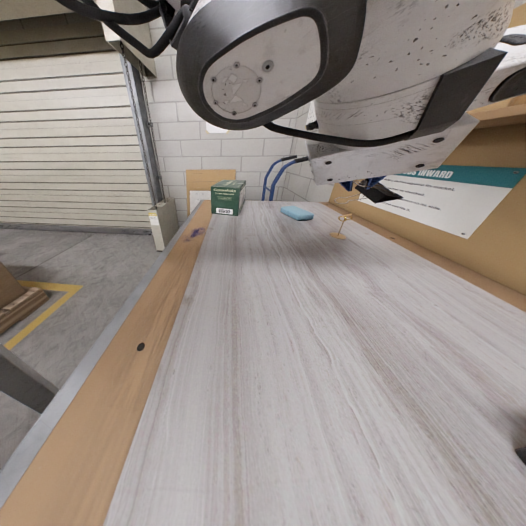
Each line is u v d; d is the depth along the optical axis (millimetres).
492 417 137
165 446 124
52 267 1349
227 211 606
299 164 1229
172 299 255
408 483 110
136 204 1742
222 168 1561
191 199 1638
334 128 136
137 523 98
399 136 125
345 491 107
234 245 405
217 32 78
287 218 577
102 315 934
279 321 218
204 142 1469
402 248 385
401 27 72
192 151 1518
